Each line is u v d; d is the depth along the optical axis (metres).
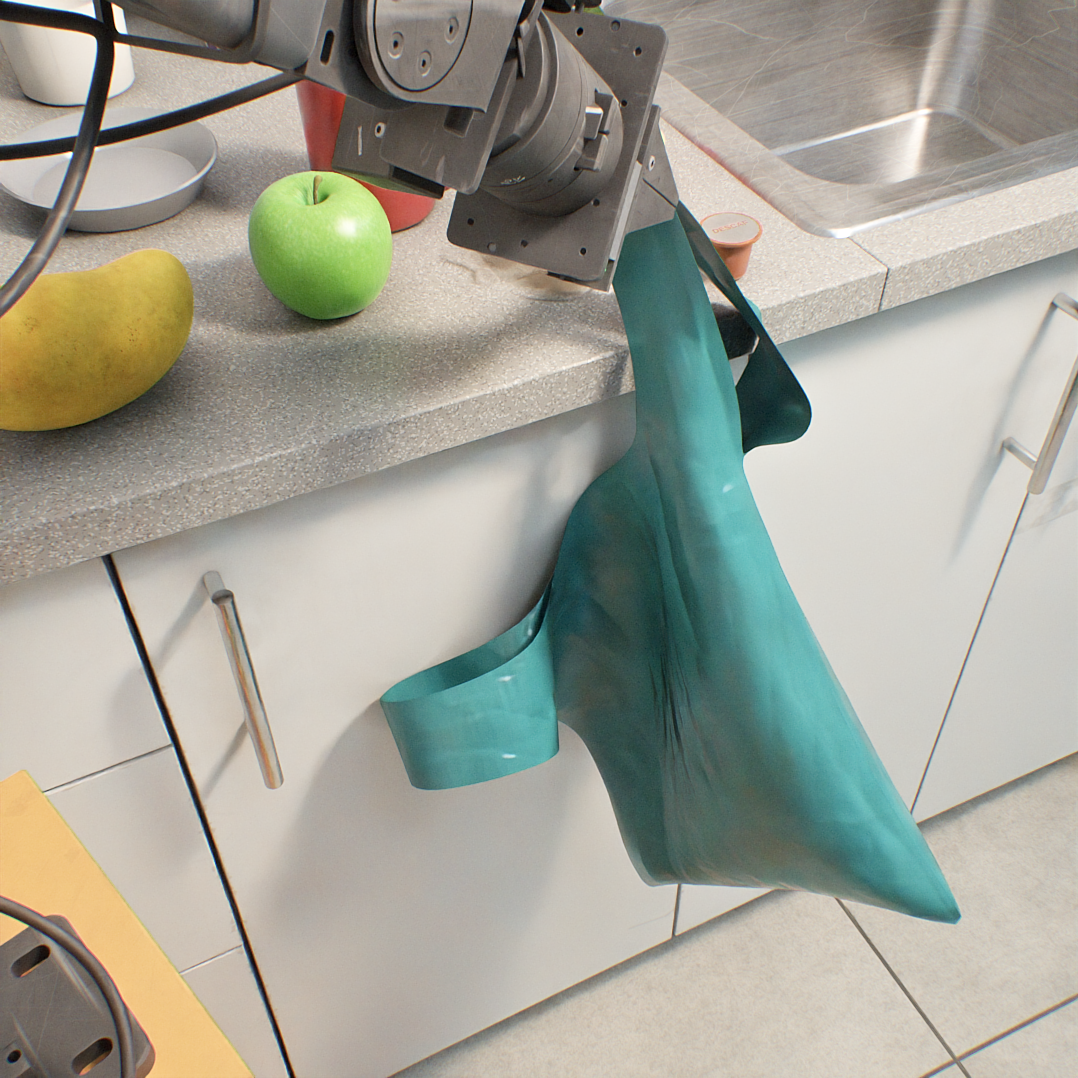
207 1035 0.437
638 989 1.337
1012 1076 1.272
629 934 1.216
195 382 0.647
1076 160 0.795
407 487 0.693
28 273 0.308
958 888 1.421
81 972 0.445
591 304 0.696
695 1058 1.284
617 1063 1.281
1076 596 1.170
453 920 1.039
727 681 0.689
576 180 0.475
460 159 0.414
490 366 0.654
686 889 1.209
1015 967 1.354
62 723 0.693
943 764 1.291
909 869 0.687
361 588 0.729
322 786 0.838
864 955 1.363
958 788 1.350
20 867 0.487
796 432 0.677
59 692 0.677
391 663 0.787
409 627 0.772
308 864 0.890
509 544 0.764
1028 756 1.378
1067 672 1.275
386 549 0.718
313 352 0.666
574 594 0.814
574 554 0.787
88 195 0.781
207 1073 0.428
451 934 1.053
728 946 1.371
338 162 0.544
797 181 0.789
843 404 0.824
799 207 0.762
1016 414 0.924
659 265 0.623
